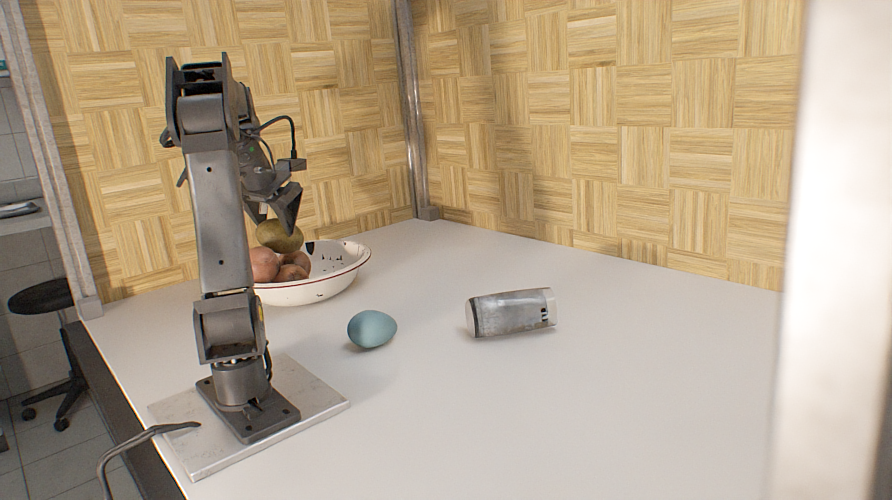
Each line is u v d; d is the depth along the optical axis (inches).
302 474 24.59
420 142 64.01
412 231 61.37
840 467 3.18
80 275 44.96
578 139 48.09
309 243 50.56
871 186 2.75
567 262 47.77
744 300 37.66
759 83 36.21
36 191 102.57
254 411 27.63
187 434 27.35
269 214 55.56
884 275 2.80
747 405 26.60
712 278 41.76
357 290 45.60
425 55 60.52
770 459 3.53
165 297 47.80
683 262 43.43
